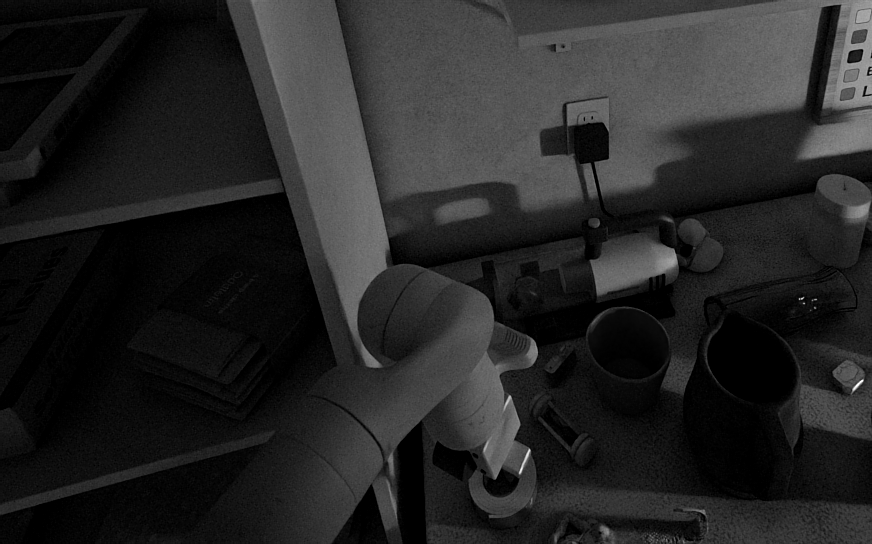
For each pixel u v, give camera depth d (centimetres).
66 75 62.3
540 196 106.6
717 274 102.3
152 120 58.4
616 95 100.7
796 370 70.3
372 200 89.3
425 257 106.9
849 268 102.7
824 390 85.0
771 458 63.7
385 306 48.6
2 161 47.9
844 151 118.0
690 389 75.0
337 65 75.7
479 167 101.0
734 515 72.8
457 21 88.6
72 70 60.4
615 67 98.2
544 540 71.3
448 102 94.2
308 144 53.6
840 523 71.9
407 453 89.1
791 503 73.6
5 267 74.5
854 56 106.7
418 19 87.1
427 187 100.4
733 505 73.6
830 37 103.7
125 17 71.2
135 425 63.8
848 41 104.9
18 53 67.0
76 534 83.0
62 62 63.3
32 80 61.2
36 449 62.3
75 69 60.6
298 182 50.3
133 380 68.1
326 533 37.9
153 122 58.1
